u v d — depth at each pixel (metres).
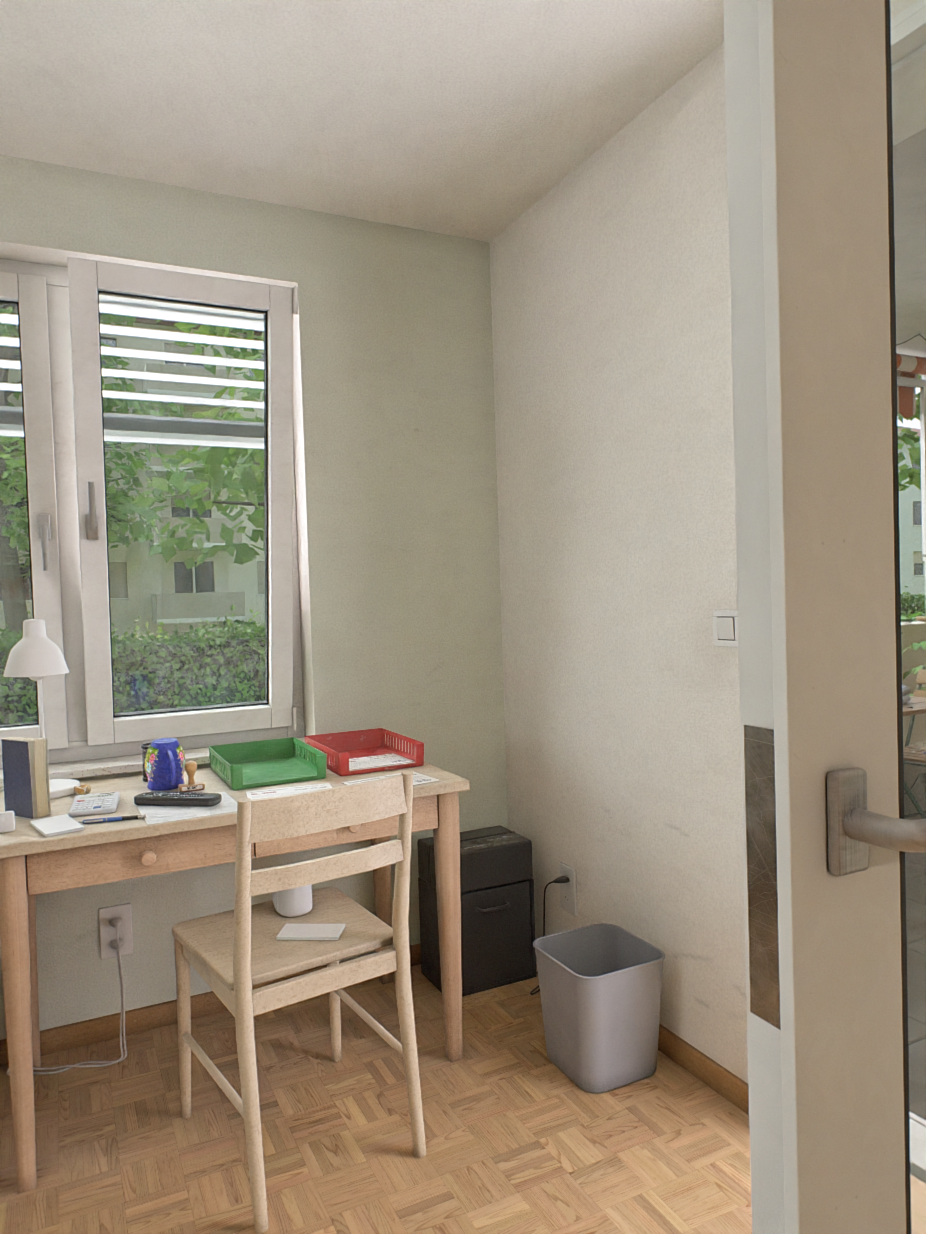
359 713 2.652
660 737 2.138
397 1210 1.638
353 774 2.243
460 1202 1.654
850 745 0.564
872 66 0.564
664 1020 2.172
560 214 2.444
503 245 2.752
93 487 2.229
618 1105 1.950
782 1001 0.556
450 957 2.147
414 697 2.735
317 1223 1.610
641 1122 1.885
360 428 2.642
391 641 2.697
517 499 2.741
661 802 2.145
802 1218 0.552
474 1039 2.263
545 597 2.610
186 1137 1.885
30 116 2.031
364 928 1.894
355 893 2.653
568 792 2.539
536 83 1.967
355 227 2.626
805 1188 0.553
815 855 0.553
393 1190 1.694
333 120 2.090
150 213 2.359
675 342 2.023
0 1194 1.720
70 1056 2.245
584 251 2.345
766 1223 0.604
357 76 1.918
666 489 2.076
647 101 2.054
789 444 0.538
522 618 2.745
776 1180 0.593
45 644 1.883
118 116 2.043
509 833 2.687
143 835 1.787
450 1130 1.879
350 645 2.636
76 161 2.241
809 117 0.541
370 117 2.082
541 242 2.543
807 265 0.543
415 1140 1.791
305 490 2.567
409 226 2.696
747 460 0.589
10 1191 1.728
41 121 2.053
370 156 2.265
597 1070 1.988
